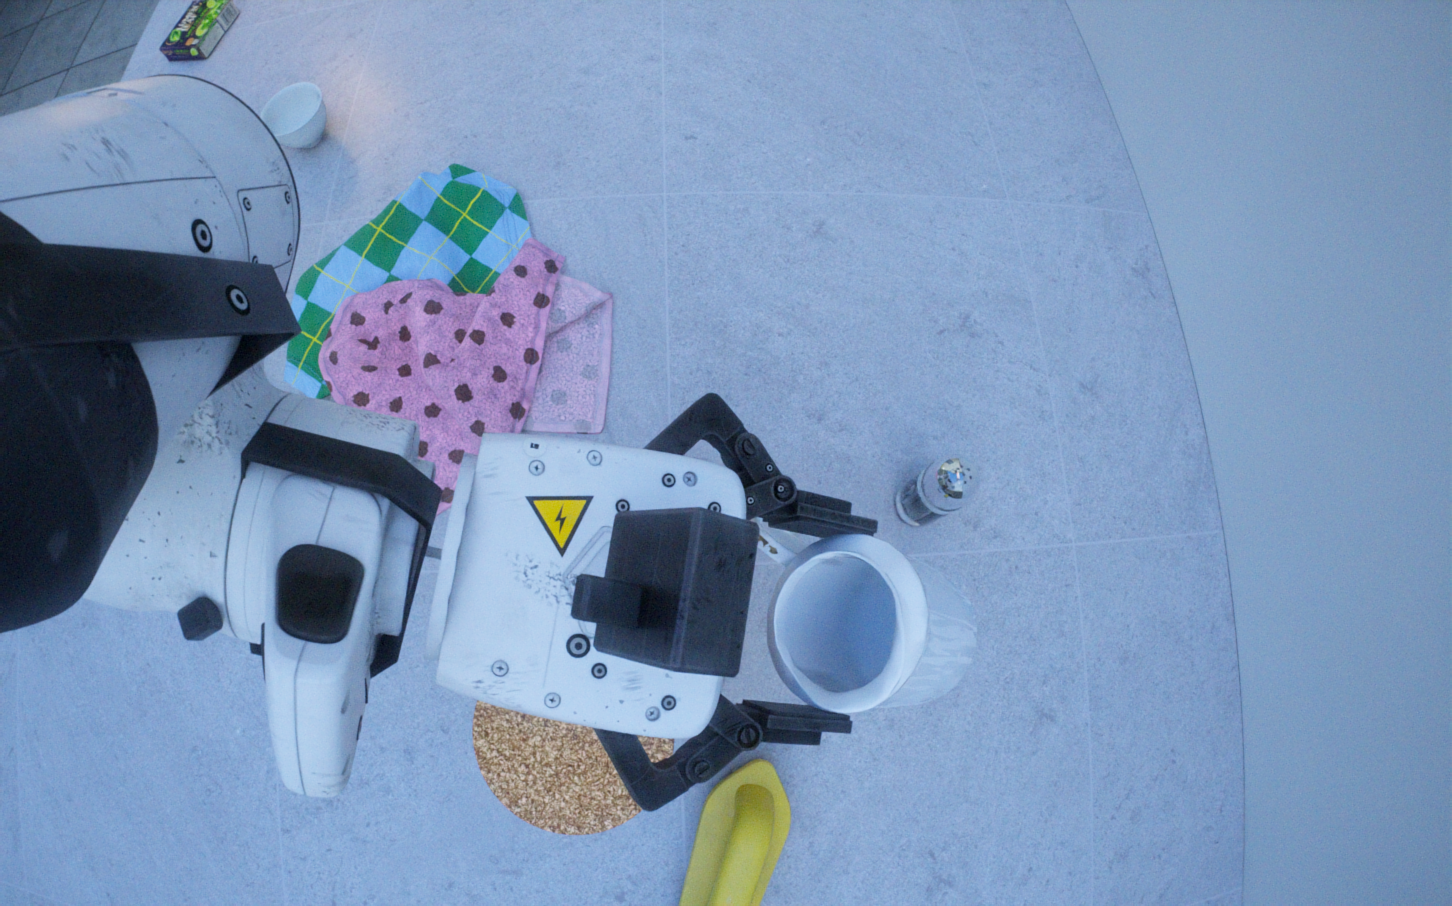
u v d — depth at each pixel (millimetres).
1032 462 551
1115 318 587
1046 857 474
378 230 539
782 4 672
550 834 475
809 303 581
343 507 187
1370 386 368
